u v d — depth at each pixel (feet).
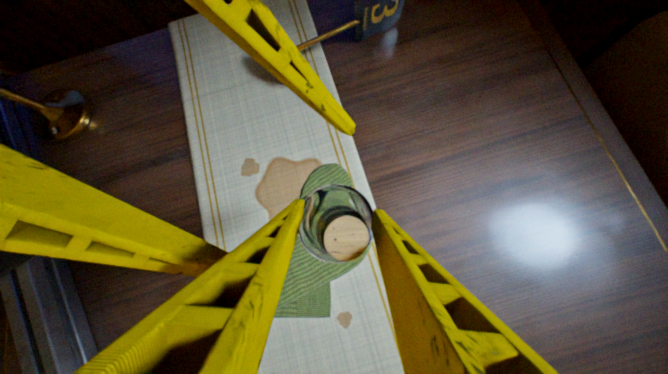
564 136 0.991
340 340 0.894
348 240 0.247
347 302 0.920
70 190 0.202
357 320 0.904
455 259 0.924
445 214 0.963
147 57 1.260
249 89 1.163
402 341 0.175
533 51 1.085
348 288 0.931
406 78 1.109
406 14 1.184
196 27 1.260
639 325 0.831
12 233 0.170
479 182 0.980
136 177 1.113
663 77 0.999
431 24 1.160
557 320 0.853
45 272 0.958
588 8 2.263
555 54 1.073
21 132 1.212
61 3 2.274
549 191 0.950
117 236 0.194
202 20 1.264
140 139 1.156
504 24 1.127
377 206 0.993
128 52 1.277
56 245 0.181
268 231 0.214
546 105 1.026
